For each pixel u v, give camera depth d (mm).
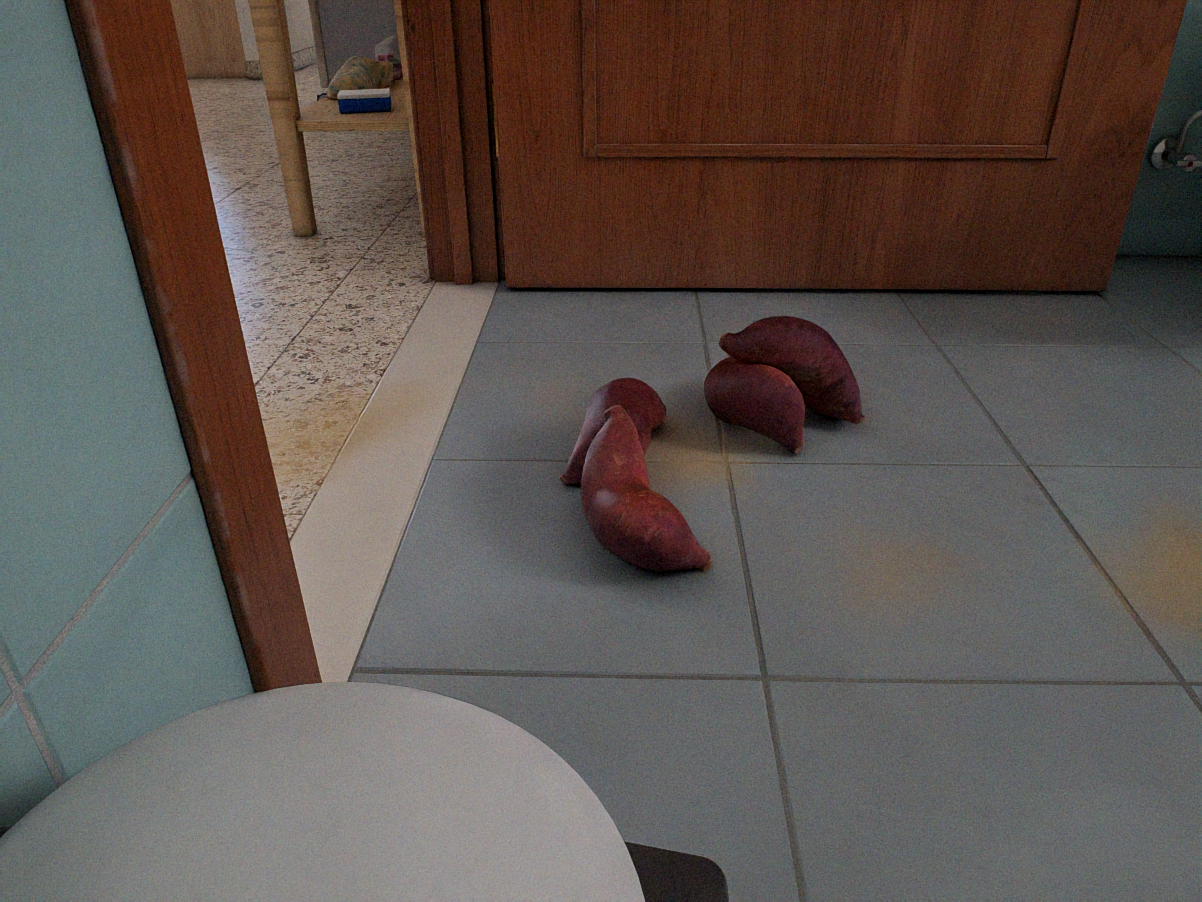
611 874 226
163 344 371
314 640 675
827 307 1268
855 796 549
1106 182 1217
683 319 1233
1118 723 596
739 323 1218
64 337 309
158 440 374
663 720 604
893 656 655
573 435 950
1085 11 1106
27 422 290
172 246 366
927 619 690
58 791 241
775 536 788
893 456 906
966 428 956
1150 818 530
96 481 330
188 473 402
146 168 344
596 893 216
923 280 1298
